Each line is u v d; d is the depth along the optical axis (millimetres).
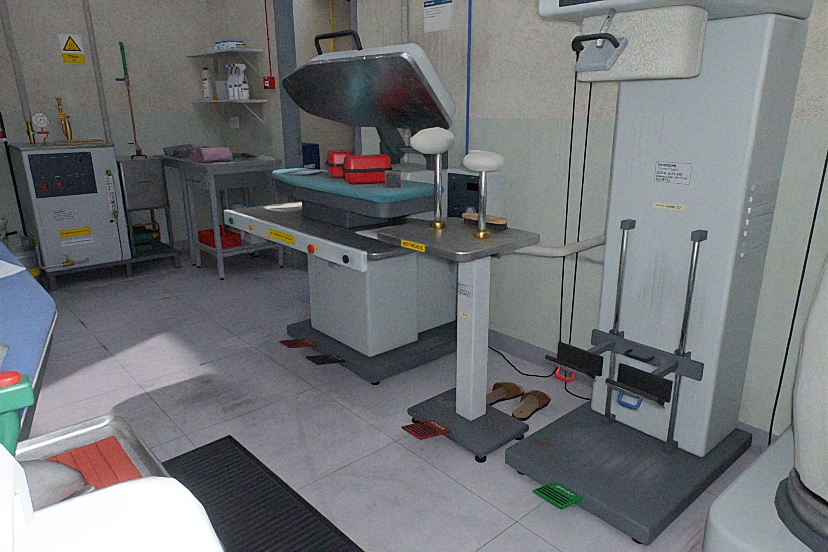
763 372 2117
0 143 4203
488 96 2824
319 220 2800
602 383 2242
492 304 3075
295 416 2457
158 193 4527
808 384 1377
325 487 2004
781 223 1980
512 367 2893
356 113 2838
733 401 2084
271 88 4319
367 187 2458
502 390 2620
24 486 192
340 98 2807
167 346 3177
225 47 4428
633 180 1986
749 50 1655
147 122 4804
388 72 2373
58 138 4424
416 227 2153
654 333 2038
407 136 3283
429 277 3044
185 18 4831
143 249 4682
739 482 1597
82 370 2903
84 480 551
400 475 2064
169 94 4871
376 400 2582
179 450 2227
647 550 1721
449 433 2219
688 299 1877
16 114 4228
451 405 2416
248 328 3419
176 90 4900
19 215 4366
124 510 200
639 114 1927
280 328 3415
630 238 2036
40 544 186
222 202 5278
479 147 2931
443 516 1861
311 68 2730
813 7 1806
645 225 1985
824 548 1335
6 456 166
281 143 4434
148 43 4689
